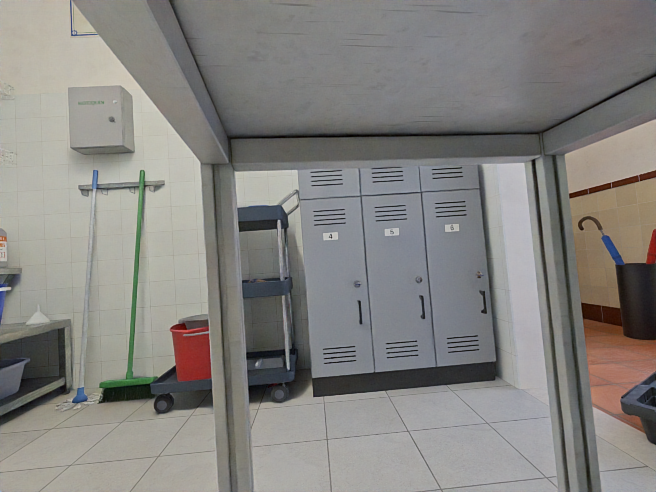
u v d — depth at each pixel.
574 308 0.485
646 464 0.907
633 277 2.046
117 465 1.088
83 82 1.973
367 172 1.556
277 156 0.436
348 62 0.286
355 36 0.253
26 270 1.891
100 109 1.838
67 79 1.969
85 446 1.227
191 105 0.268
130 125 1.924
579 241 2.691
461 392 1.458
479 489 0.858
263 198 1.978
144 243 1.930
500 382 1.536
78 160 1.937
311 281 1.516
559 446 0.498
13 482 1.036
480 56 0.292
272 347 1.934
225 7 0.216
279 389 1.489
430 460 0.994
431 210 1.561
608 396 1.319
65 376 1.800
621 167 2.298
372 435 1.158
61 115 1.946
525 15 0.244
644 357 1.722
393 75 0.312
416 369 1.547
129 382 1.621
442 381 1.550
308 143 0.443
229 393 0.414
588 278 2.628
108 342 1.891
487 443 1.060
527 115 0.430
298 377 1.802
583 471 0.472
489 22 0.249
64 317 1.887
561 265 0.486
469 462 0.971
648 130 2.101
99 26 0.176
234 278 0.417
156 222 1.940
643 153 2.142
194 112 0.280
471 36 0.263
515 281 1.472
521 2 0.231
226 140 0.412
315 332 1.504
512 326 1.462
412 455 1.025
